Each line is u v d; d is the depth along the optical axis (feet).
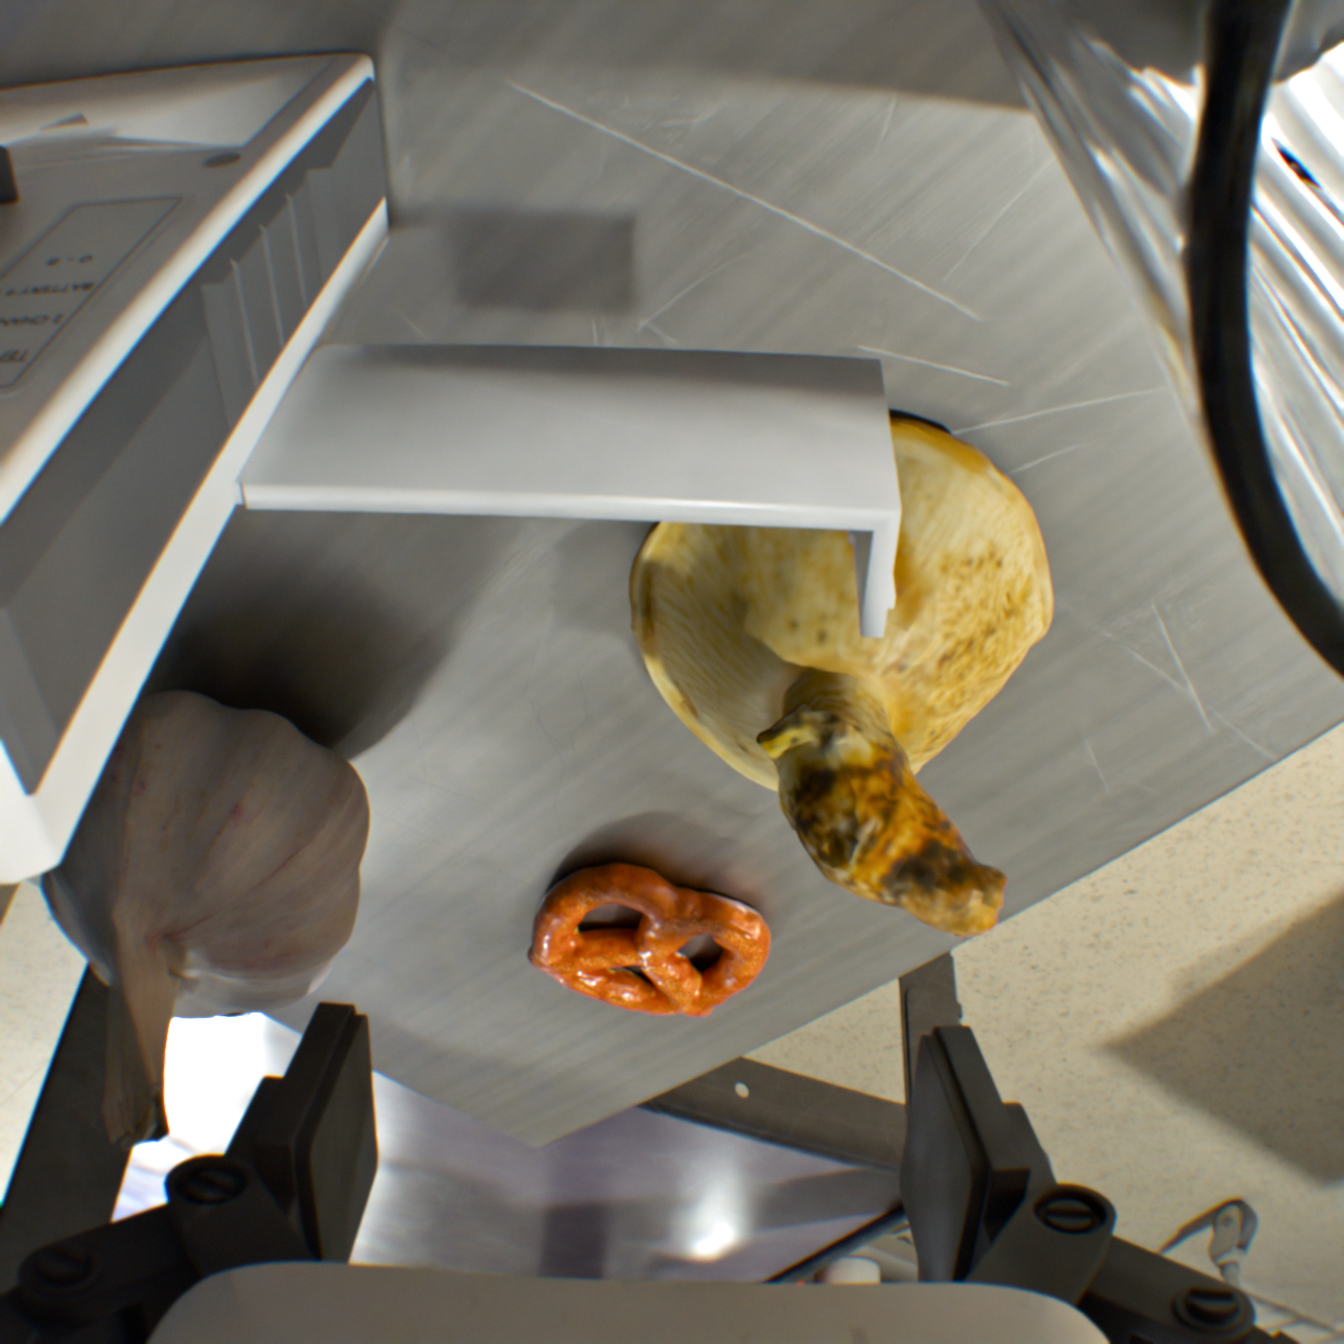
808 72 0.441
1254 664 0.617
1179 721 0.646
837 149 0.461
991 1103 0.531
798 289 0.502
